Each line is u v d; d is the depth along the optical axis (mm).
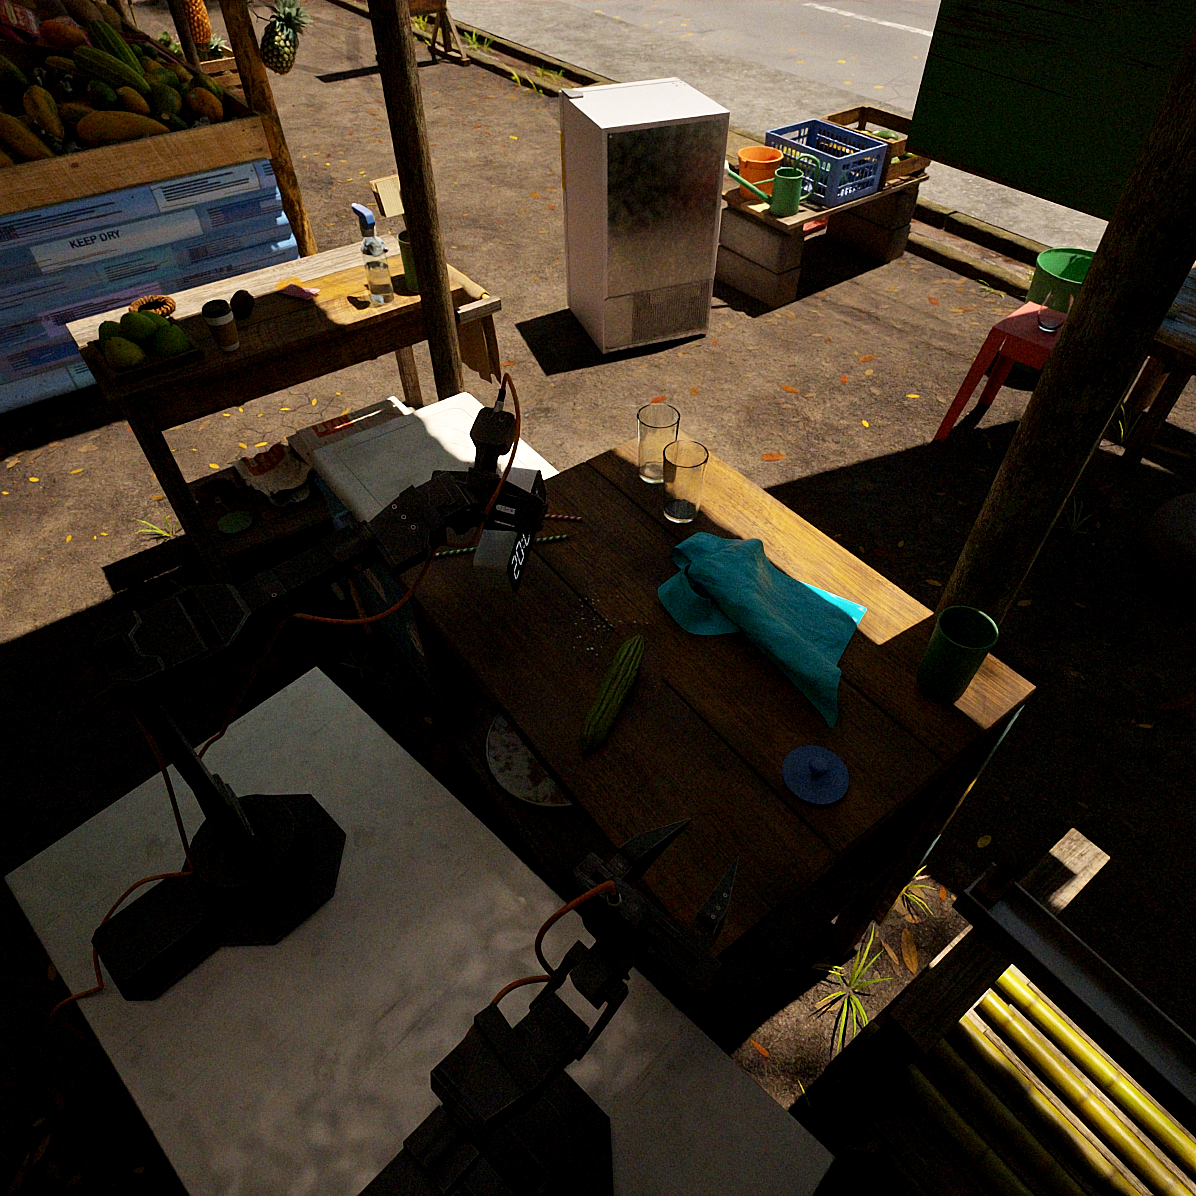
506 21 6992
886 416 3019
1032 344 2537
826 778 938
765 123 5125
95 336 1967
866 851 1348
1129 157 746
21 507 2657
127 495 2700
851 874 1321
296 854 1019
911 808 1259
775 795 934
